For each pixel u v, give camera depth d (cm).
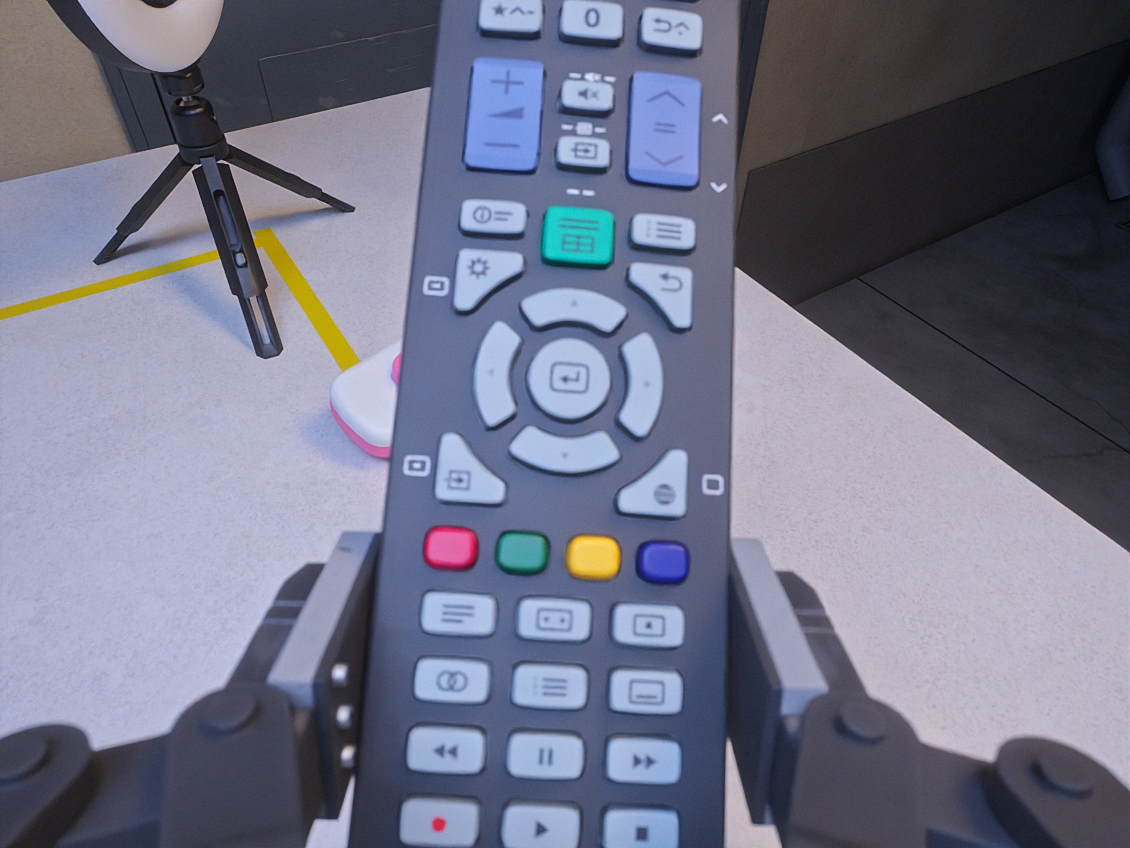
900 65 172.7
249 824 7.4
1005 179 230.3
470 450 12.0
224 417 54.2
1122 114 231.4
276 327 59.3
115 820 8.0
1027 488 51.1
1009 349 196.4
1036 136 225.0
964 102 194.2
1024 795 7.9
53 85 90.2
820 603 11.6
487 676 10.9
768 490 50.5
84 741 8.3
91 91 92.5
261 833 6.8
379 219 72.5
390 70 109.0
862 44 161.7
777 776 9.6
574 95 12.8
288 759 8.1
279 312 62.5
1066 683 41.7
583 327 12.2
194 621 43.2
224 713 8.5
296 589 11.7
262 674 10.0
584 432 11.8
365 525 48.0
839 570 46.4
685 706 11.2
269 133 84.0
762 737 9.7
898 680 41.6
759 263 187.1
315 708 9.5
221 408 54.8
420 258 12.4
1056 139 232.8
